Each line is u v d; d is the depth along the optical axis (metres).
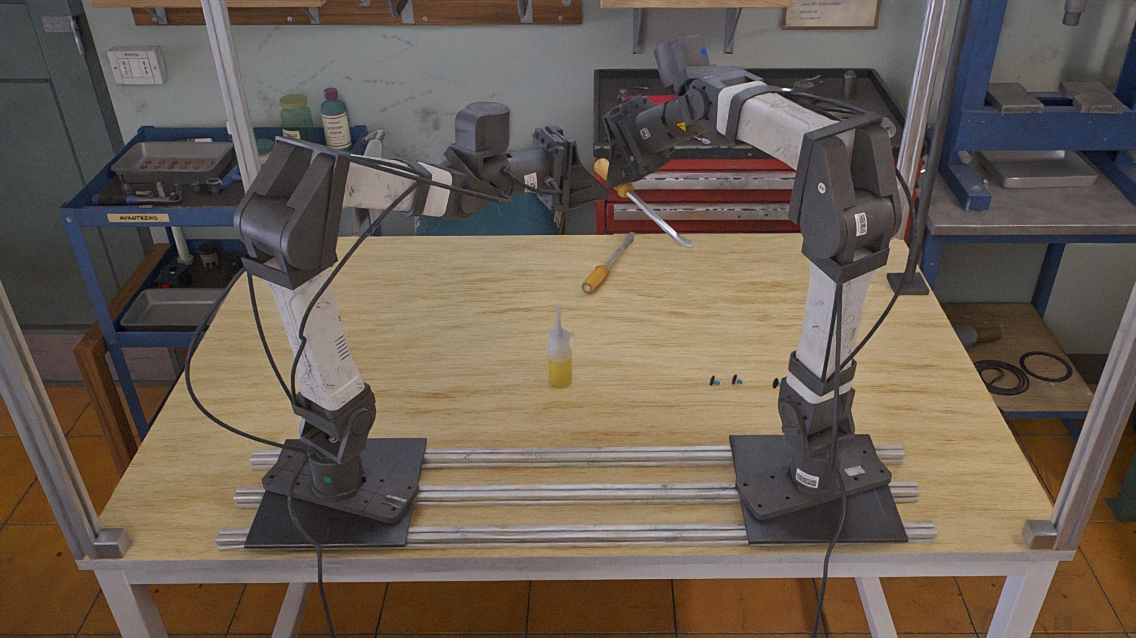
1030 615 1.264
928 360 1.511
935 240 2.051
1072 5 1.995
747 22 2.271
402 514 1.198
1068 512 1.145
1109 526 2.391
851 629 2.135
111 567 1.181
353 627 2.143
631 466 1.308
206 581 1.212
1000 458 1.322
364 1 2.207
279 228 0.985
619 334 1.572
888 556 1.184
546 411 1.409
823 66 2.330
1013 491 1.268
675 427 1.378
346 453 1.164
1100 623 2.147
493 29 2.280
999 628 1.300
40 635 2.128
